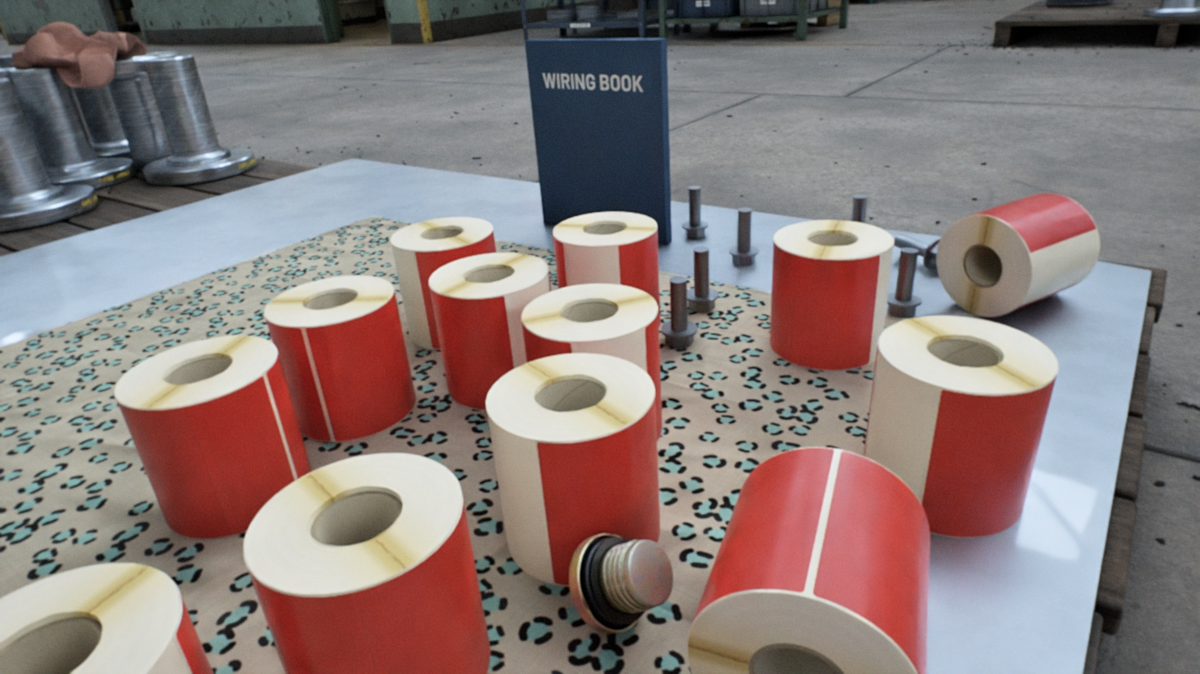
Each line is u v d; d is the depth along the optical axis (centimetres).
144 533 51.5
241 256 104.3
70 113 147.7
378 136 242.5
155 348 78.5
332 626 31.7
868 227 66.7
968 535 45.7
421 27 573.8
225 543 50.0
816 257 61.0
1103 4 365.6
